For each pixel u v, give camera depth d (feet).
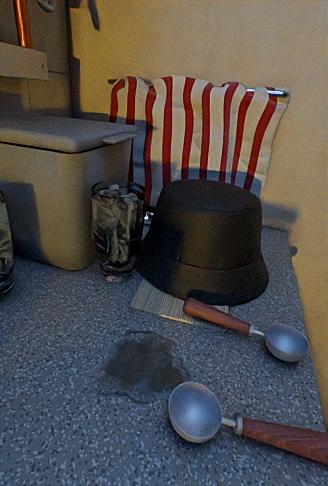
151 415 0.848
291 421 0.863
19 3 1.492
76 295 1.310
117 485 0.692
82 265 1.471
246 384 0.964
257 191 1.931
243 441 0.803
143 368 0.987
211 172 1.864
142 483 0.699
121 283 1.416
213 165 1.845
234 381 0.971
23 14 1.520
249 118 1.751
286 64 1.746
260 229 1.389
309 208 2.060
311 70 1.718
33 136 1.129
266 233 2.084
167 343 1.093
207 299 1.294
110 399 0.883
